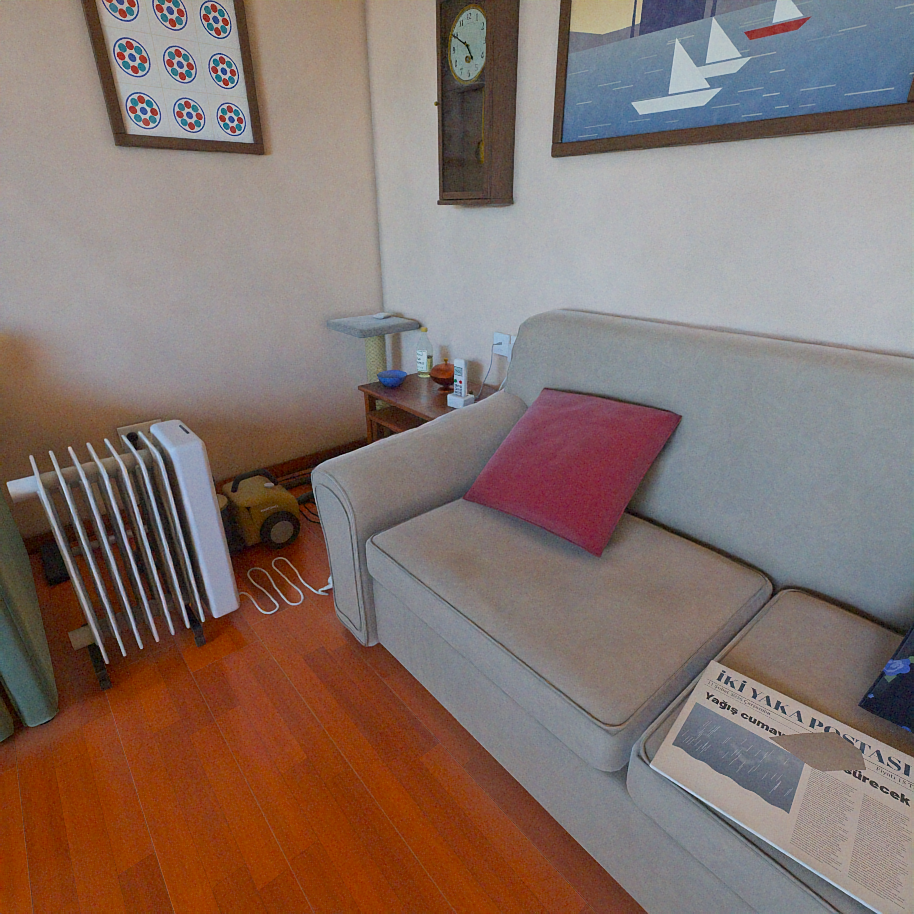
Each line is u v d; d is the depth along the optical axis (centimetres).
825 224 119.3
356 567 138.2
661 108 137.2
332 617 166.2
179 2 174.2
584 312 174.3
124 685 142.6
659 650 96.4
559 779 100.7
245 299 219.0
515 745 109.4
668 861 83.9
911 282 111.0
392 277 249.9
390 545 128.5
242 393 230.6
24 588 143.3
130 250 188.3
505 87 167.3
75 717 133.6
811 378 110.9
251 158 203.9
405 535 131.7
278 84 201.8
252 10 189.1
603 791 91.5
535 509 128.8
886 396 101.8
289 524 197.8
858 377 105.2
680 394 130.8
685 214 141.6
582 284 171.9
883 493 103.3
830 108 111.8
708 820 71.7
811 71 112.4
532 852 105.1
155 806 113.5
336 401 262.2
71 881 100.8
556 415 141.0
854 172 113.0
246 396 232.2
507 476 136.8
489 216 193.9
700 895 80.6
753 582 115.5
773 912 67.1
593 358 148.9
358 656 151.6
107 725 131.5
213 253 205.8
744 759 76.2
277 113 204.7
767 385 116.9
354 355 260.6
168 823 110.3
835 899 62.6
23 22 154.3
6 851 105.6
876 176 110.5
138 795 115.6
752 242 131.4
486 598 109.6
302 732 129.5
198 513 141.0
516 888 99.5
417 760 122.8
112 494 125.6
